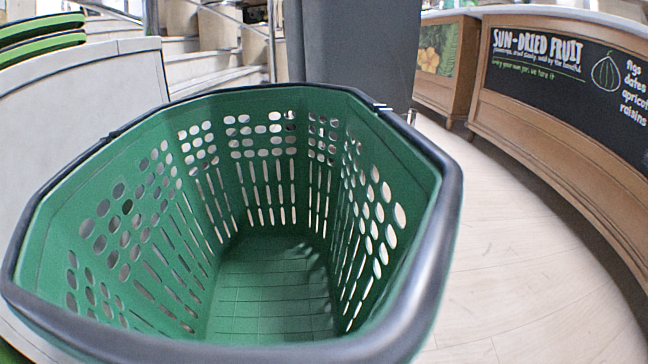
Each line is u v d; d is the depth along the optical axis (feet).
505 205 2.341
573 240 1.665
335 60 2.318
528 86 2.377
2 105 0.232
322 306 1.464
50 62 0.418
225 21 4.802
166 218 1.123
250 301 1.482
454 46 3.868
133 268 0.779
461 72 3.915
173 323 0.947
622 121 0.934
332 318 1.384
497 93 3.065
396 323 0.180
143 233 1.175
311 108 1.489
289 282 1.635
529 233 1.892
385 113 0.769
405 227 0.604
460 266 1.679
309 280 1.652
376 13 2.117
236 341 1.217
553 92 1.939
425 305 0.192
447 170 0.418
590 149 1.473
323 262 1.799
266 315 1.396
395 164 0.675
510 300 1.310
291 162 3.305
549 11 1.403
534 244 1.749
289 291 1.568
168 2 4.201
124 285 0.694
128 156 0.852
